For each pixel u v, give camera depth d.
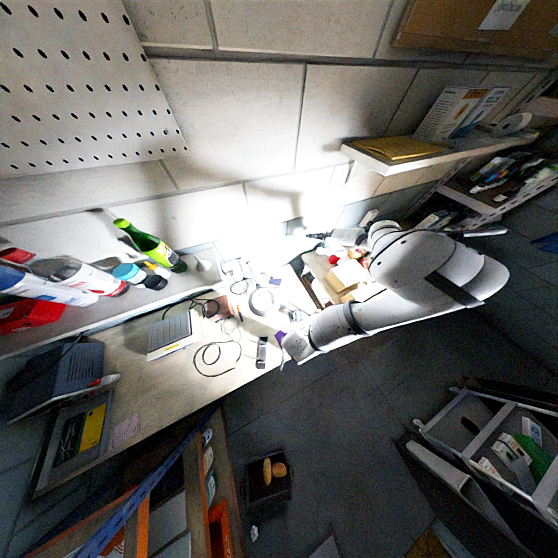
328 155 0.438
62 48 0.166
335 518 0.858
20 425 0.474
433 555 0.798
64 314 0.400
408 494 0.911
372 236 0.367
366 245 0.428
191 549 0.565
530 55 0.427
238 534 0.771
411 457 0.892
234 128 0.299
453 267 0.131
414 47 0.304
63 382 0.503
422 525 0.850
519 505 0.570
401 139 0.427
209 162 0.330
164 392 0.596
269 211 0.528
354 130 0.407
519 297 1.313
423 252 0.138
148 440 0.829
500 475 0.710
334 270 0.743
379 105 0.379
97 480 0.590
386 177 0.646
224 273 0.758
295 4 0.213
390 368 1.292
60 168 0.237
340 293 0.797
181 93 0.236
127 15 0.166
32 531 0.432
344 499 0.896
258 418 1.093
